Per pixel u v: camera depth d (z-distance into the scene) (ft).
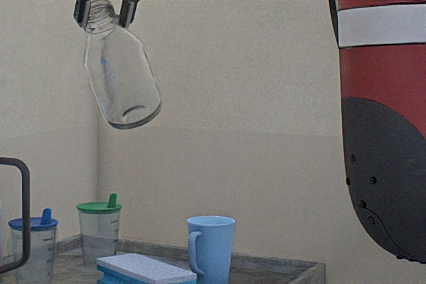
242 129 6.204
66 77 6.421
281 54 6.060
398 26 2.653
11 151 5.935
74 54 6.496
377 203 2.702
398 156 2.648
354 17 2.735
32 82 6.106
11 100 5.929
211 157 6.317
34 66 6.122
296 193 6.038
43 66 6.203
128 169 6.626
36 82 6.142
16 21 5.961
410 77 2.642
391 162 2.658
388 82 2.662
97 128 6.739
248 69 6.172
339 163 5.897
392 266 5.756
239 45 6.198
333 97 5.904
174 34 6.424
